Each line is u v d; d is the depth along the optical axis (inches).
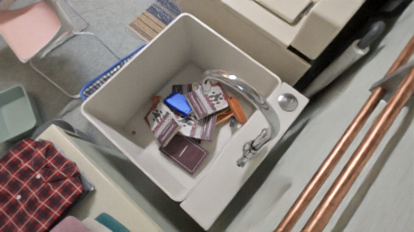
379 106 14.69
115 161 36.00
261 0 31.16
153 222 24.92
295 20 31.08
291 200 16.07
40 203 22.08
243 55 32.25
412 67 10.55
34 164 23.62
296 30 30.59
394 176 8.76
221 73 16.02
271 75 31.27
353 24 58.43
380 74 19.26
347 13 23.26
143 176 43.03
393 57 19.55
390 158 9.78
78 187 23.03
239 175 27.06
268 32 30.60
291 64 32.35
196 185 26.74
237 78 15.39
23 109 65.32
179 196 27.97
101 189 25.13
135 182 34.25
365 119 12.00
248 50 37.04
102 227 20.72
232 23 34.44
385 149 10.59
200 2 35.94
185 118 38.90
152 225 24.07
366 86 20.23
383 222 7.61
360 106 17.80
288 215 10.71
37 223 21.79
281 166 26.24
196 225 41.67
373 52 27.79
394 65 13.06
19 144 24.17
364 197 9.40
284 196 17.94
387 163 9.71
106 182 25.35
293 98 29.67
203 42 37.16
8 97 64.19
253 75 34.34
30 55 49.03
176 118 38.88
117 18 74.89
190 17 34.26
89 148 30.86
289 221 10.53
